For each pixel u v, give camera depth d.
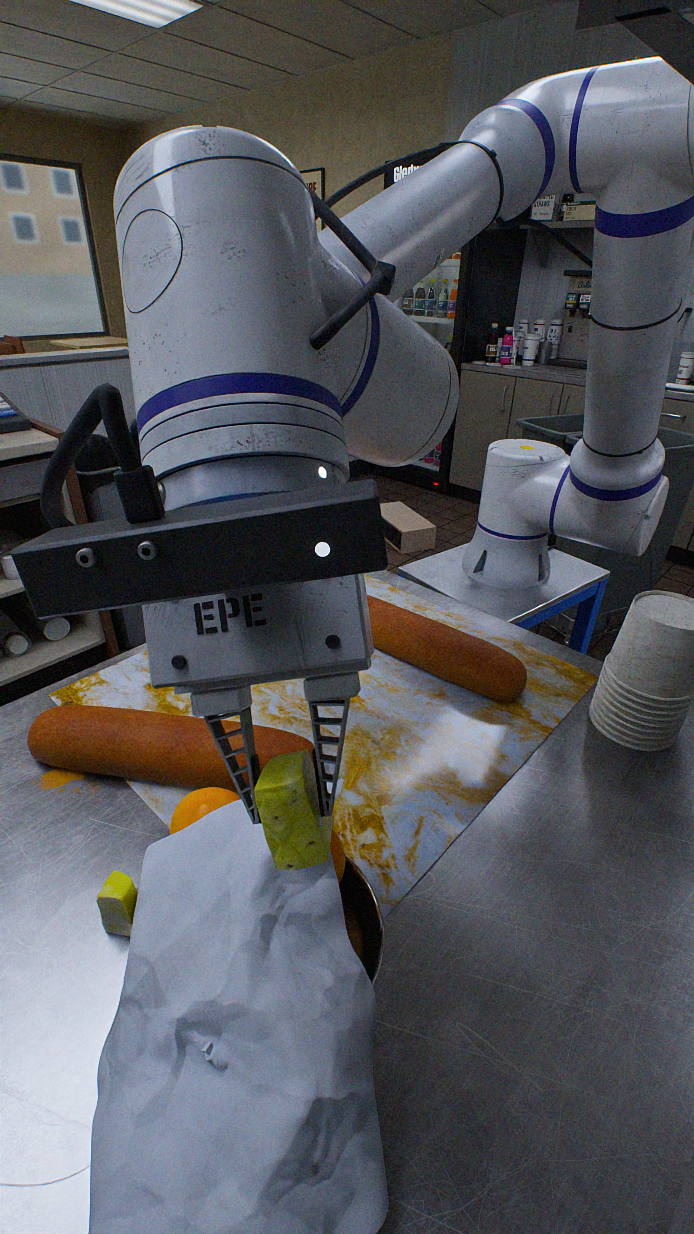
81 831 0.507
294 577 0.183
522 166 0.601
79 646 2.080
